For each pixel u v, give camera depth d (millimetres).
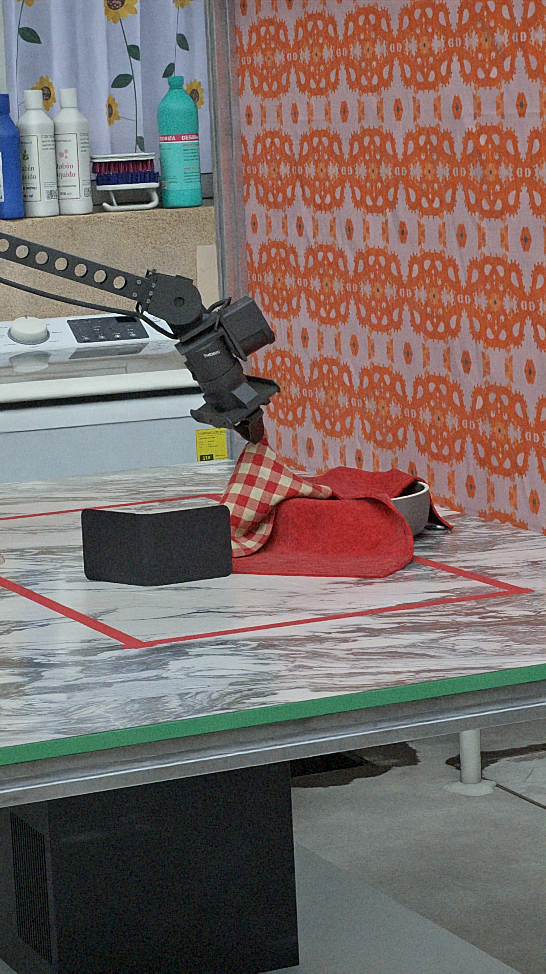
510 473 3546
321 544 3384
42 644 2915
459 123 3574
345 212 3936
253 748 2583
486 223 3533
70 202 5524
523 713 2706
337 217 3963
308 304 4095
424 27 3638
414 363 3777
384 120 3783
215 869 3557
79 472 4819
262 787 3573
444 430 3713
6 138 5430
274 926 3607
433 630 2889
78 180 5515
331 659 2765
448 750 5693
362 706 2611
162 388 4845
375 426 3919
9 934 3666
